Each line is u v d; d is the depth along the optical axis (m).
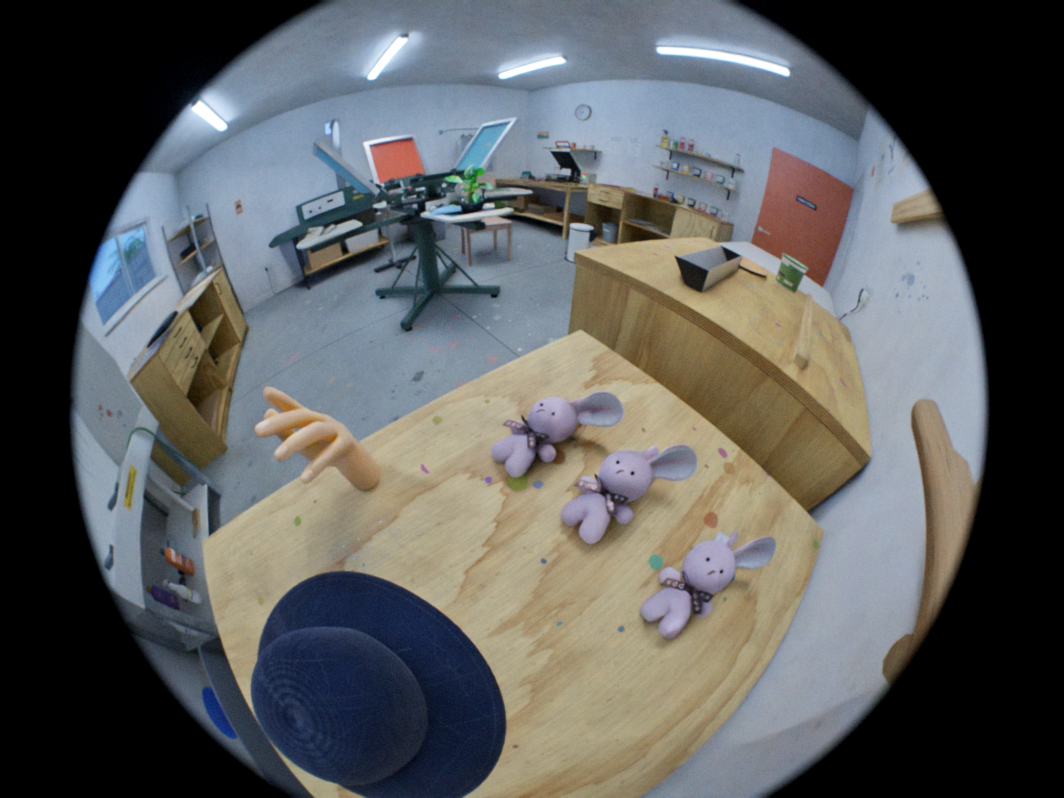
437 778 0.087
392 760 0.073
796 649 0.144
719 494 0.327
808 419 0.326
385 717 0.101
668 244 0.734
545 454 0.334
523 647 0.217
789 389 0.343
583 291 0.632
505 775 0.105
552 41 1.047
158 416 0.672
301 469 1.210
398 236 3.735
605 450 0.376
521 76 2.128
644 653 0.205
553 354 0.505
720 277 0.560
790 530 0.276
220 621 0.143
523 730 0.150
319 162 2.117
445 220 1.220
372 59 0.891
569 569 0.274
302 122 1.473
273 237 2.372
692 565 0.232
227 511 0.950
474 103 2.695
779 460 0.401
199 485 0.860
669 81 1.498
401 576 0.258
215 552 0.210
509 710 0.167
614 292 0.564
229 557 0.215
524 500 0.328
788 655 0.147
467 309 2.214
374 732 0.084
